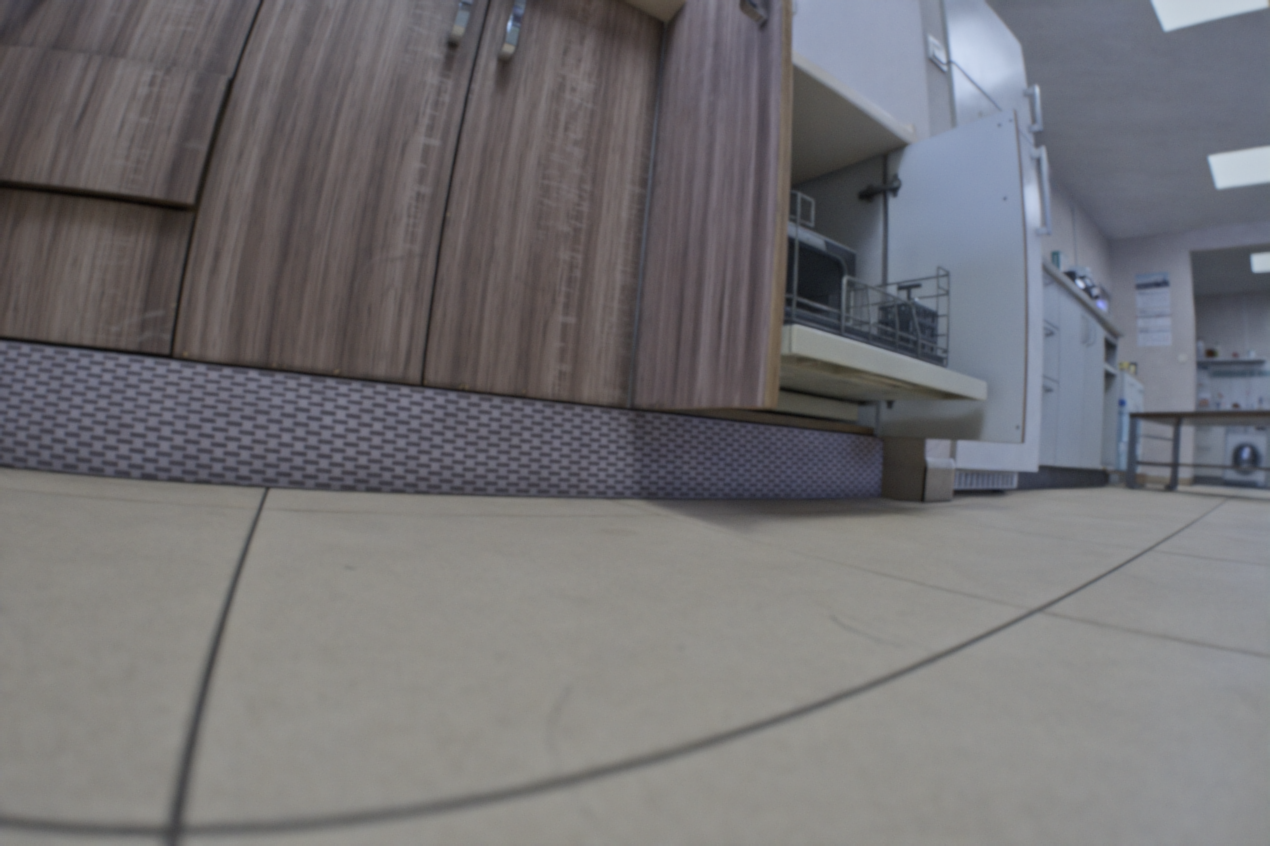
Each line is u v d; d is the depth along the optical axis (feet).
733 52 2.263
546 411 2.641
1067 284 6.799
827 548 1.873
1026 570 1.594
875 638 0.962
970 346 3.519
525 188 2.543
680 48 2.769
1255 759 0.418
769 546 1.841
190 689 0.499
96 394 1.563
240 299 1.888
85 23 1.390
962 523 2.771
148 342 1.694
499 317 2.495
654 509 2.563
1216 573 1.468
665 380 2.558
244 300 1.897
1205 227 12.682
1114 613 1.089
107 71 1.453
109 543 0.908
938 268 3.328
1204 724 0.530
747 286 2.039
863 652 0.889
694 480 3.116
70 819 0.252
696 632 0.956
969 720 0.631
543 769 0.500
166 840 0.285
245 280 1.895
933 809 0.448
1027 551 1.947
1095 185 12.278
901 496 4.053
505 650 0.794
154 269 1.692
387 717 0.550
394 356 2.241
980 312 3.466
